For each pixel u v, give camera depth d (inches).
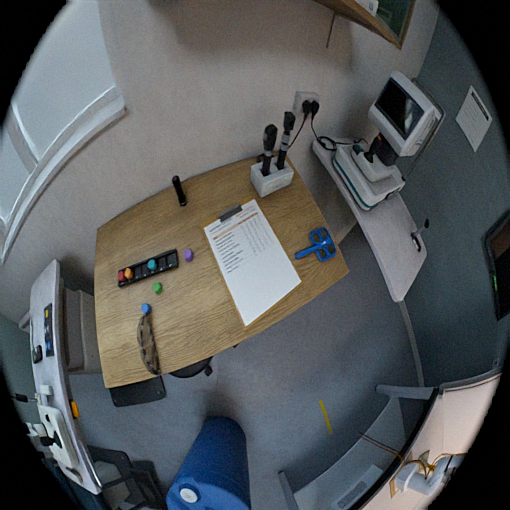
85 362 16.30
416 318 40.06
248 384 38.78
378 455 21.32
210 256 20.08
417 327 39.46
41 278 12.01
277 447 31.96
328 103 23.64
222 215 21.57
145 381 34.62
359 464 21.44
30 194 7.03
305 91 20.67
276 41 13.49
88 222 18.59
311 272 20.24
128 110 12.52
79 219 16.88
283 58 15.60
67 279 22.07
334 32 12.46
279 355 42.11
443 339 25.96
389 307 48.24
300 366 41.13
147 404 32.89
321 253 21.31
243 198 23.56
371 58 16.07
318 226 22.83
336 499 17.10
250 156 27.57
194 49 11.45
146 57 9.48
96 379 31.25
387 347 42.69
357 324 45.91
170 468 25.70
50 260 15.58
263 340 43.41
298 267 20.37
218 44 12.03
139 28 6.64
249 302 18.26
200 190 23.66
